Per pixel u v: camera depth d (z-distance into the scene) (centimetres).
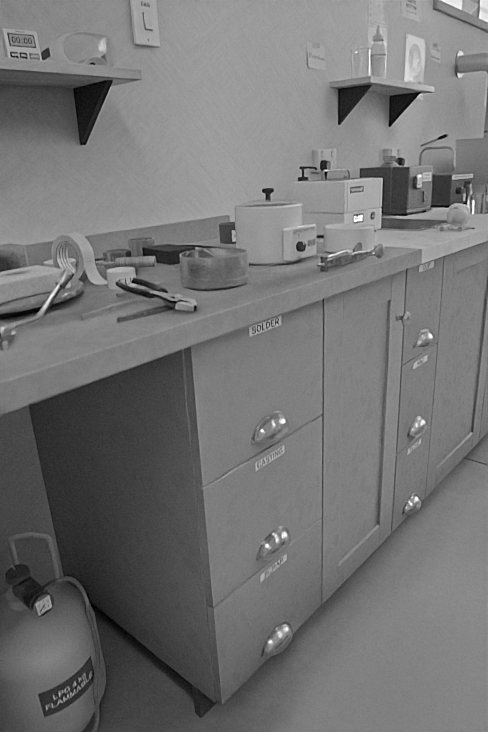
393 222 189.6
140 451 99.3
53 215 122.4
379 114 215.0
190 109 145.1
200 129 149.0
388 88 195.3
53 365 61.2
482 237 154.0
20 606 103.7
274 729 112.1
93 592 133.6
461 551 161.0
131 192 136.6
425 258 128.1
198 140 149.3
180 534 98.5
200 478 89.7
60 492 129.0
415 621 137.3
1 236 114.6
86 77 106.9
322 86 184.8
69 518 129.9
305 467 113.0
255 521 103.4
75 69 102.5
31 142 115.2
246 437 96.1
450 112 262.4
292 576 118.2
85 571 133.0
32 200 118.0
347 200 141.1
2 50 106.8
